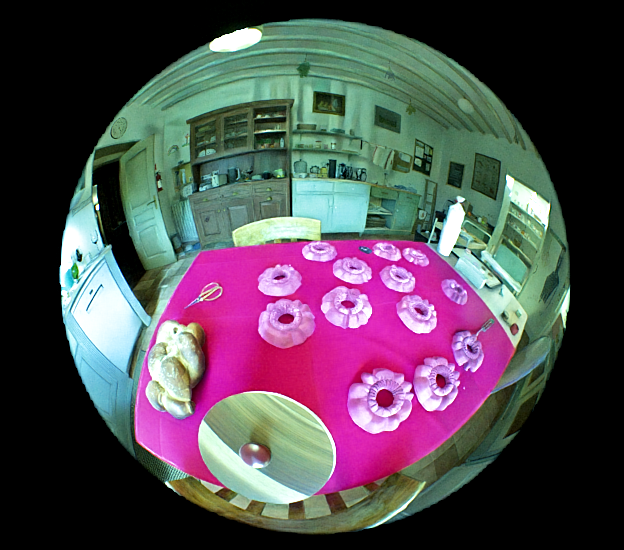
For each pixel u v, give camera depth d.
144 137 0.583
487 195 1.401
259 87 1.081
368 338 0.305
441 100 0.728
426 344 0.282
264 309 0.358
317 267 0.497
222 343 0.276
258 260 0.518
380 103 1.475
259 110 1.330
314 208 2.115
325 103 1.480
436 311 0.357
